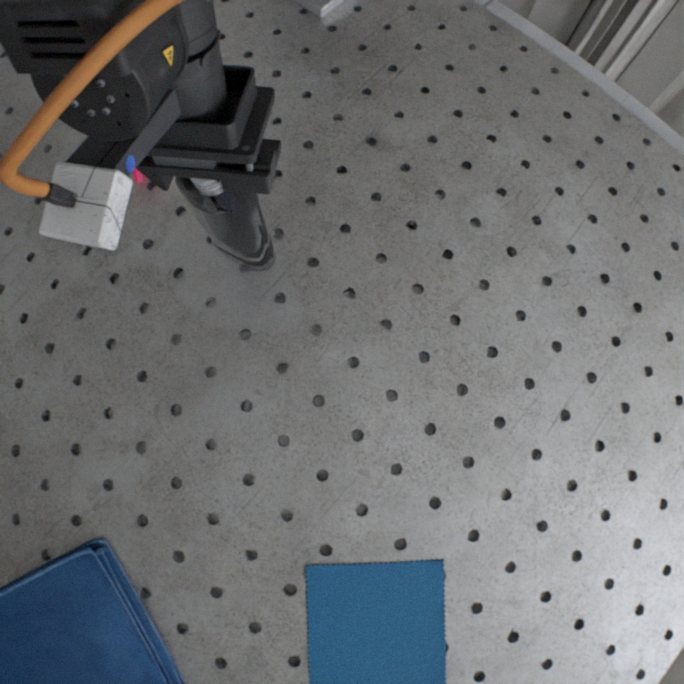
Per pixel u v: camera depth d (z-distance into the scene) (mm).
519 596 413
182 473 437
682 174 512
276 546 423
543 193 502
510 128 520
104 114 192
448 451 443
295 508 431
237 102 293
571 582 415
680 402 457
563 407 452
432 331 468
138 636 393
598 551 421
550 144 516
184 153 273
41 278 478
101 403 450
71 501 429
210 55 238
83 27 145
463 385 464
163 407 450
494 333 468
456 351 463
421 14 557
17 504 427
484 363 461
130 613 400
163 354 461
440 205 497
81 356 460
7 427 443
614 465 439
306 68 535
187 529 425
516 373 459
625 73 878
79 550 407
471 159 510
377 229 490
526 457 441
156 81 185
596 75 545
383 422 448
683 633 400
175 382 455
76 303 472
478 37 550
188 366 459
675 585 412
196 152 272
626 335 468
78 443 441
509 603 412
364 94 541
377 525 428
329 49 542
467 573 418
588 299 476
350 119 519
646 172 511
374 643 403
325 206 496
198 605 410
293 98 525
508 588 415
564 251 487
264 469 438
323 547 434
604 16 794
